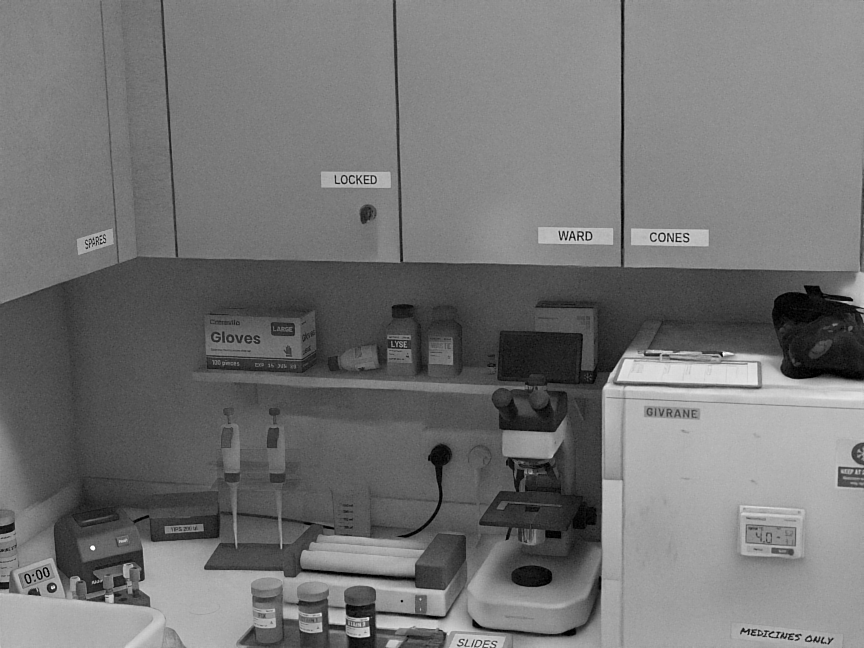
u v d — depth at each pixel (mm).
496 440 2519
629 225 2035
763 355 2075
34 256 1957
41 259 1975
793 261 1984
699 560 1933
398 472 2620
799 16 1913
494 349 2521
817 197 1957
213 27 2139
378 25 2071
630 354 2100
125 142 2201
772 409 1863
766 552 1887
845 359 1888
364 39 2081
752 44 1937
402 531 2607
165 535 2580
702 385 1903
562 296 2468
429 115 2079
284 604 2287
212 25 2139
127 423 2751
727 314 2398
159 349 2699
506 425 2152
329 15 2087
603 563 1971
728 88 1958
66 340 2742
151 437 2744
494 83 2044
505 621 2144
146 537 2606
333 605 2251
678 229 2017
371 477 2637
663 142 1997
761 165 1968
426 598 2200
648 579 1958
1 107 1865
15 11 1888
